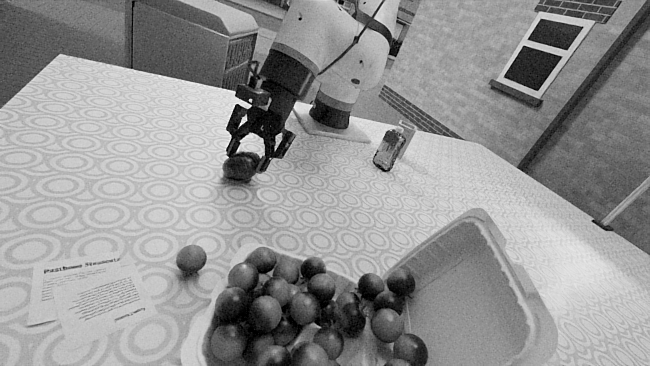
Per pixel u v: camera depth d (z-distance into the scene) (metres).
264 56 5.951
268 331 0.315
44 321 0.298
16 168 0.445
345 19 0.552
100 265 0.365
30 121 0.544
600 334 0.600
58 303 0.315
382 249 0.586
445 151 1.346
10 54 2.519
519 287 0.254
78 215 0.414
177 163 0.590
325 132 0.978
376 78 0.621
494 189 1.135
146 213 0.458
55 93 0.649
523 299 0.244
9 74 2.260
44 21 3.422
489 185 1.154
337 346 0.335
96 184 0.473
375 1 0.617
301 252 0.503
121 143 0.582
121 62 3.197
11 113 0.544
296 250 0.503
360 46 0.574
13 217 0.379
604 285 0.785
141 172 0.532
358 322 0.357
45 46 2.882
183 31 1.787
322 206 0.640
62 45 3.038
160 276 0.381
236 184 0.599
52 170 0.465
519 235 0.863
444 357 0.303
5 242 0.350
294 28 0.527
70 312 0.312
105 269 0.363
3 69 2.289
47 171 0.460
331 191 0.705
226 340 0.295
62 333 0.296
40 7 3.778
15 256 0.341
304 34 0.527
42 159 0.477
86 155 0.520
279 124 0.575
